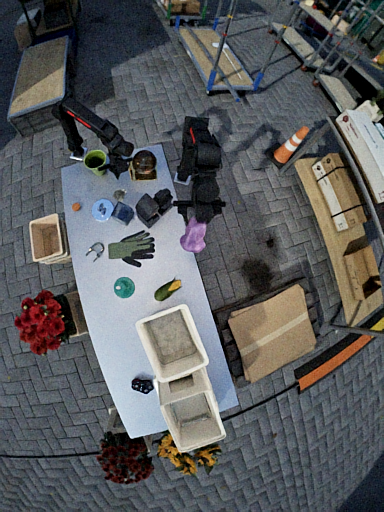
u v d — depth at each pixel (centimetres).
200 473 118.6
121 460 71.3
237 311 136.5
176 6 194.2
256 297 145.3
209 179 52.0
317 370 147.2
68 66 159.8
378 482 128.9
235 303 151.5
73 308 108.0
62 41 146.2
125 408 82.1
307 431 138.7
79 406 118.6
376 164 91.9
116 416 121.8
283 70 231.1
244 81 181.0
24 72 131.3
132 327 91.4
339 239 156.3
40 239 114.1
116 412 115.1
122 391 83.9
